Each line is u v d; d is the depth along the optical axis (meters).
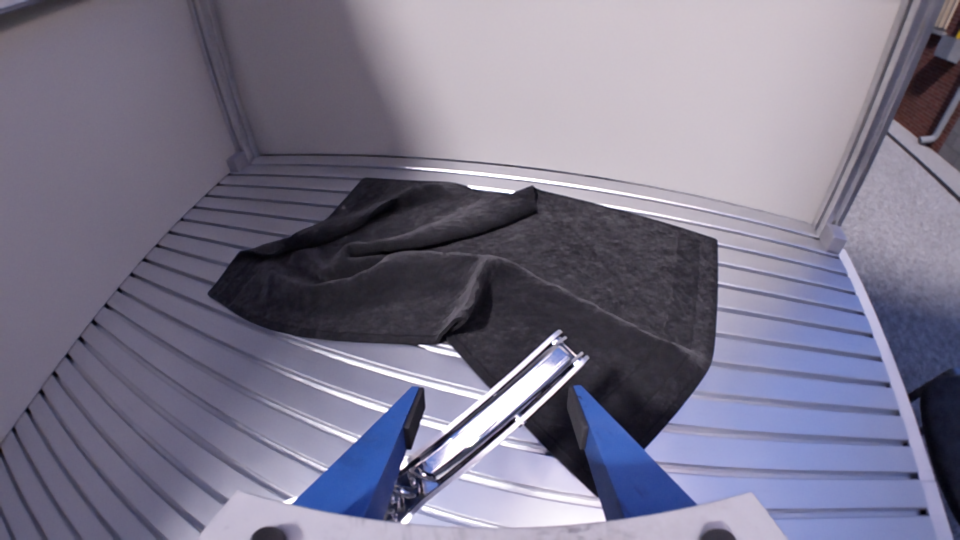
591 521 0.281
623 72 0.502
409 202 0.601
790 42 0.358
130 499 0.279
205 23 0.563
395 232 0.568
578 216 0.566
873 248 1.501
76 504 0.259
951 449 0.413
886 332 1.111
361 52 0.597
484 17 0.505
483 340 0.426
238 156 0.780
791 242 0.502
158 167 0.598
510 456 0.335
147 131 0.549
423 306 0.466
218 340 0.455
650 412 0.345
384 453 0.109
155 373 0.423
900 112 3.238
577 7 0.453
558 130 0.609
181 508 0.293
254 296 0.497
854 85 0.345
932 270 1.310
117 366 0.416
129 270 0.569
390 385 0.398
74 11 0.321
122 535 0.247
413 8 0.518
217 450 0.349
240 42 0.624
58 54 0.324
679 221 0.560
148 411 0.366
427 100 0.639
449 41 0.548
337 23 0.563
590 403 0.138
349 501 0.085
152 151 0.574
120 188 0.519
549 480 0.314
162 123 0.579
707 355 0.380
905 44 0.248
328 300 0.467
